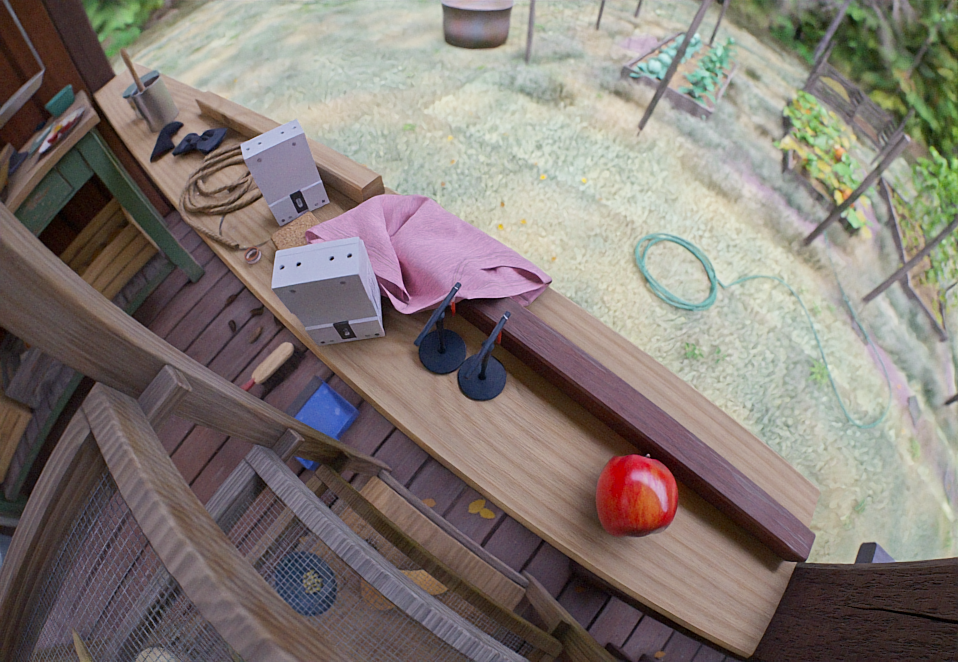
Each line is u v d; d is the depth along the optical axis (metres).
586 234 2.650
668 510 0.259
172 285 1.306
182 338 1.208
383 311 0.401
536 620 0.828
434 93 3.375
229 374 1.163
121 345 0.162
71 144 0.546
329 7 4.704
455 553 0.838
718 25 4.607
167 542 0.121
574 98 3.380
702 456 0.312
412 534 0.853
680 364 2.234
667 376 0.385
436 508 1.034
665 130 3.398
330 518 0.335
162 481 0.145
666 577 0.294
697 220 2.797
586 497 0.329
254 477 0.343
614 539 0.312
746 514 0.288
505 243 2.523
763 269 2.661
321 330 0.351
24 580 0.088
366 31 4.217
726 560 0.299
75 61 0.593
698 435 0.357
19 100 0.344
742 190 2.916
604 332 0.404
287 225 0.413
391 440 1.112
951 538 1.451
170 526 0.125
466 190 2.740
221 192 0.477
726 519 0.318
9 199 0.437
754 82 4.860
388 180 2.760
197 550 0.125
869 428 2.060
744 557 0.299
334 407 1.139
